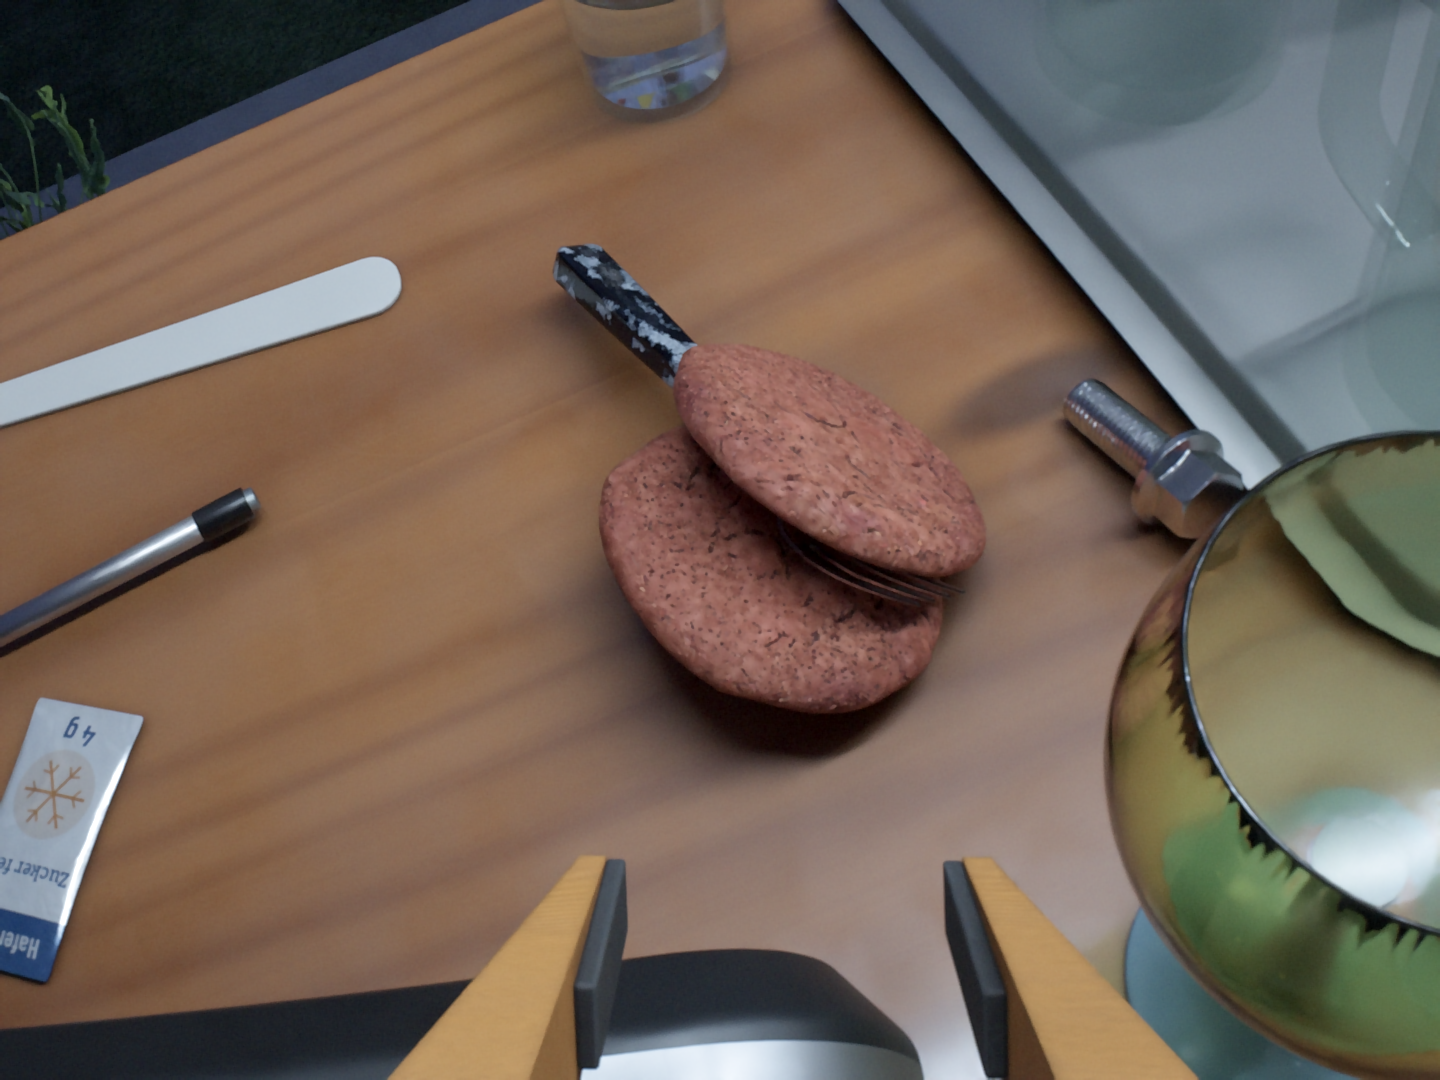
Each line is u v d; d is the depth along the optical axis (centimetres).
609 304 52.3
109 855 48.3
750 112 60.6
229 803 48.4
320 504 54.5
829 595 44.2
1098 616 44.7
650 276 56.9
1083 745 42.5
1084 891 40.1
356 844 46.4
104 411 59.9
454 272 59.5
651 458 46.9
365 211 62.8
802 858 42.7
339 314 59.4
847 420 46.8
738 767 44.8
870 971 40.4
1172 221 52.2
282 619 52.0
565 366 55.4
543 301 57.5
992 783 42.6
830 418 46.3
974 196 55.2
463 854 45.4
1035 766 42.5
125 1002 45.2
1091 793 41.6
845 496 42.7
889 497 43.7
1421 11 54.8
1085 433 47.5
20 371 62.4
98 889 47.7
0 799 50.5
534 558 51.0
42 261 66.0
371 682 49.7
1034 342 50.9
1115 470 47.3
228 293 62.0
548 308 57.3
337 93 67.6
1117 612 44.6
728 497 46.2
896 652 43.4
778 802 43.9
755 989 25.2
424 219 61.7
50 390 60.9
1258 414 46.5
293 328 59.5
